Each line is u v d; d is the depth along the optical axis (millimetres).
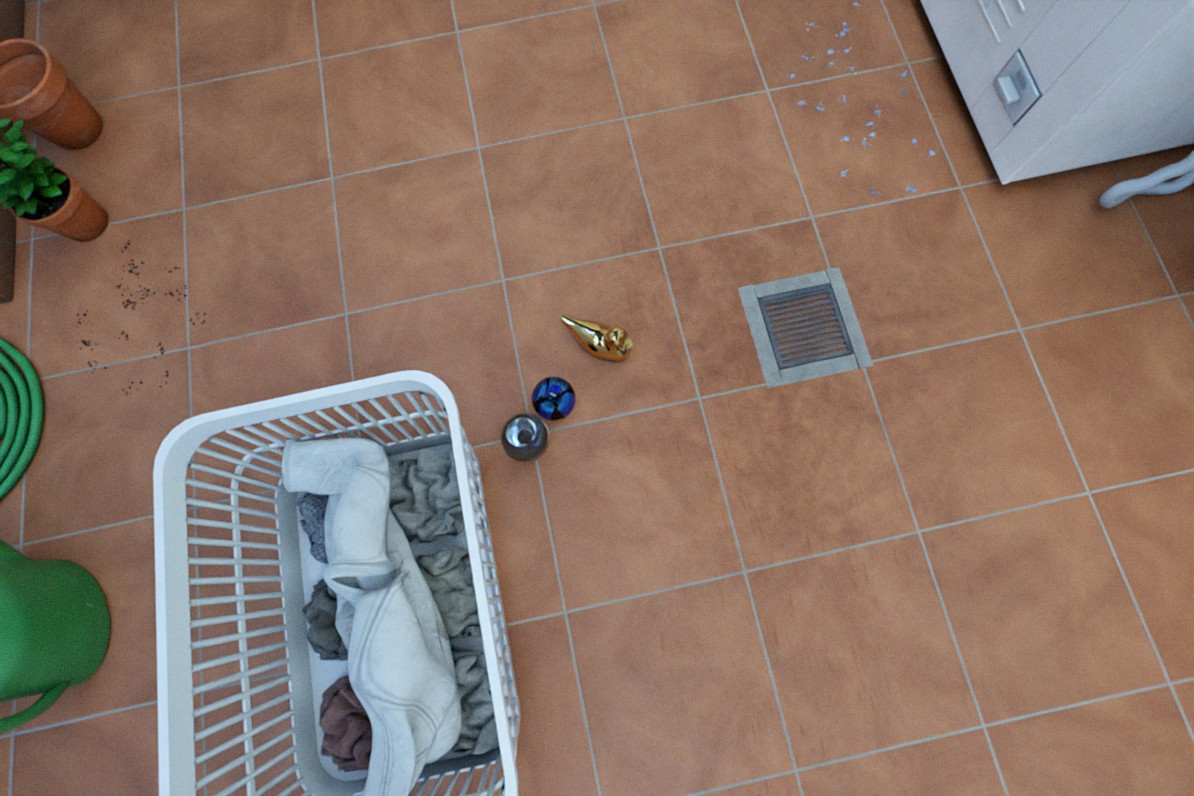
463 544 956
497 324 1053
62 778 891
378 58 1206
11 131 956
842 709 885
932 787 856
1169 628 900
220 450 1010
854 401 1001
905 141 1124
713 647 912
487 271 1079
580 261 1079
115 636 939
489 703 850
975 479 963
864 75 1163
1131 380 997
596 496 974
